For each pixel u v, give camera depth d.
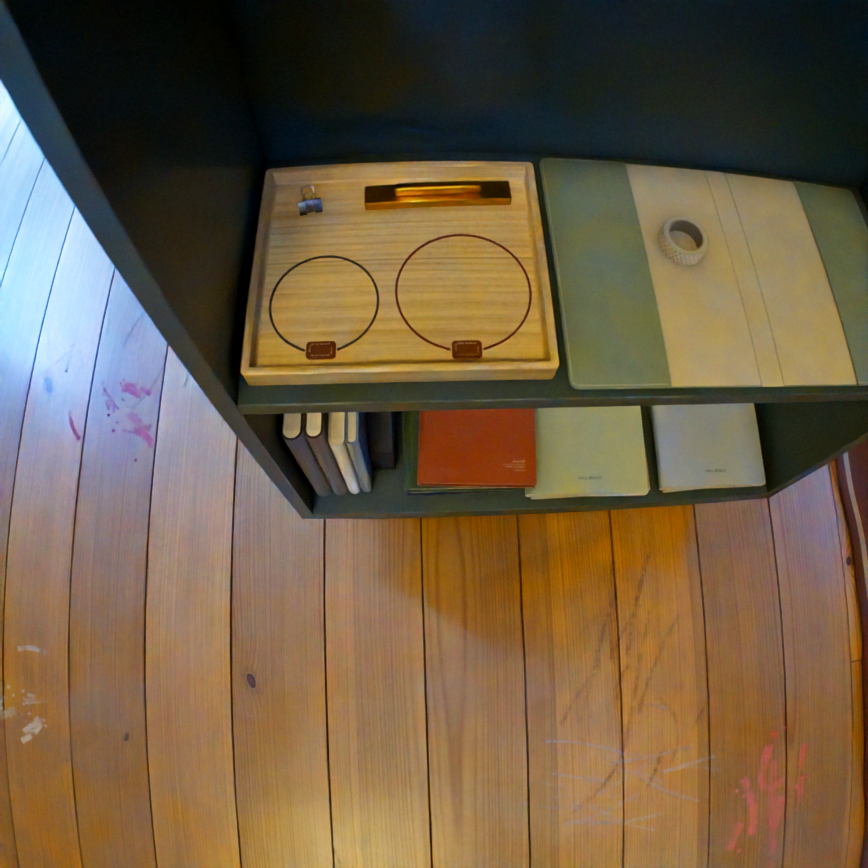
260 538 0.917
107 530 0.911
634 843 0.763
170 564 0.898
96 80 0.226
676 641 0.874
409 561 0.912
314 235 0.524
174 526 0.918
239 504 0.934
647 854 0.755
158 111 0.300
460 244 0.523
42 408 0.978
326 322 0.495
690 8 0.403
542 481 0.804
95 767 0.777
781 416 0.795
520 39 0.445
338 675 0.852
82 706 0.810
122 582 0.884
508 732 0.828
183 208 0.353
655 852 0.756
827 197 0.567
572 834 0.771
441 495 0.824
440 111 0.518
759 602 0.894
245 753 0.804
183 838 0.748
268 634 0.868
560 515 0.940
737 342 0.504
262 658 0.856
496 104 0.512
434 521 0.934
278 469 0.628
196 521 0.923
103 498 0.928
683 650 0.869
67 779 0.764
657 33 0.431
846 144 0.522
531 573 0.909
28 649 0.834
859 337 0.509
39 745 0.779
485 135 0.547
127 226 0.276
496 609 0.890
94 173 0.237
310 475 0.731
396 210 0.534
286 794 0.785
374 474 0.832
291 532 0.922
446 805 0.788
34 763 0.766
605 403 0.494
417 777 0.802
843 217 0.559
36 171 1.169
